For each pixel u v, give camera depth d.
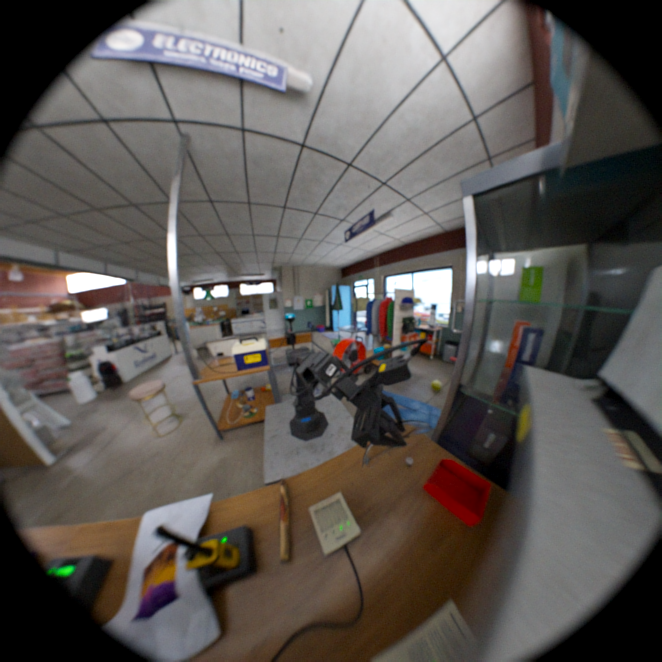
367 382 0.225
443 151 0.803
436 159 0.920
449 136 0.633
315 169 1.201
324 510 0.229
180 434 1.025
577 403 0.068
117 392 1.277
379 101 0.472
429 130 0.633
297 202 1.809
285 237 3.031
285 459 0.457
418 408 1.591
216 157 0.756
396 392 2.007
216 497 0.593
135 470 0.492
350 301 6.685
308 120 0.626
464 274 2.435
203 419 1.326
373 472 0.336
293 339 1.832
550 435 0.058
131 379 1.767
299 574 0.105
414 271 3.620
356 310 2.917
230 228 2.157
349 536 0.169
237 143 0.694
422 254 3.216
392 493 0.268
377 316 2.556
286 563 0.120
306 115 0.581
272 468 0.411
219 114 0.406
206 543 0.083
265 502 0.240
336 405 0.804
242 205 1.617
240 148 0.753
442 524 0.168
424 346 3.263
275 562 0.119
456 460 0.316
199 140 0.532
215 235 2.244
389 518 0.208
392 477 0.313
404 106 0.481
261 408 1.504
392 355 2.187
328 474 0.337
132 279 2.275
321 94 0.430
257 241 2.993
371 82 0.347
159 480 0.529
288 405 0.797
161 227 1.385
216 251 3.001
